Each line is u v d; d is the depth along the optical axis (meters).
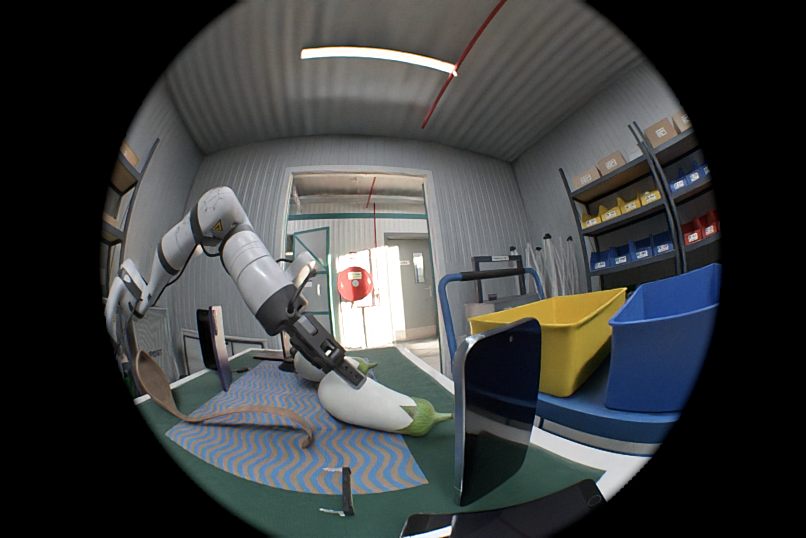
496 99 1.524
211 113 0.885
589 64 0.622
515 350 0.097
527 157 2.350
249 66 0.671
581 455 0.064
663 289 0.208
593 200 1.493
